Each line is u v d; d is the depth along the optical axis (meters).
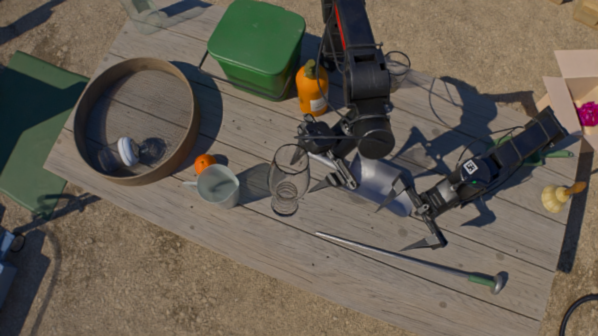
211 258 1.873
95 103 1.195
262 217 1.092
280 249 1.067
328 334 1.771
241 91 1.196
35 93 2.143
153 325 1.787
